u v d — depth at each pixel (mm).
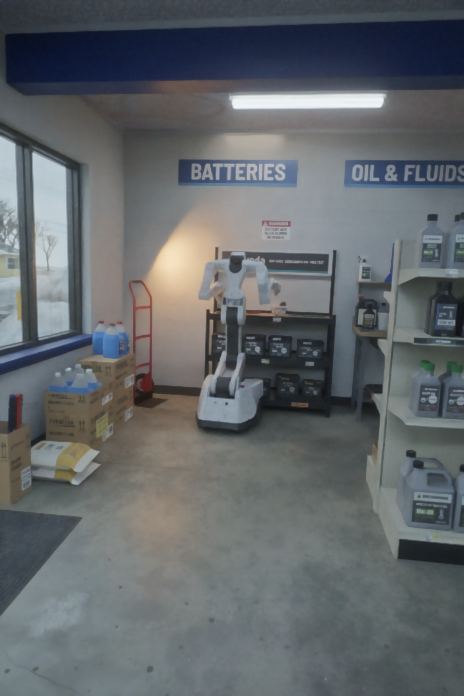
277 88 2821
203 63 2719
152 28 2718
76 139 3825
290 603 1935
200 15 2637
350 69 2625
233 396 4171
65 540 2330
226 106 4053
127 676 1561
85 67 2808
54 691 1496
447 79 2615
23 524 2457
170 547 2301
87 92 2987
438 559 2239
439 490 2203
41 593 1945
